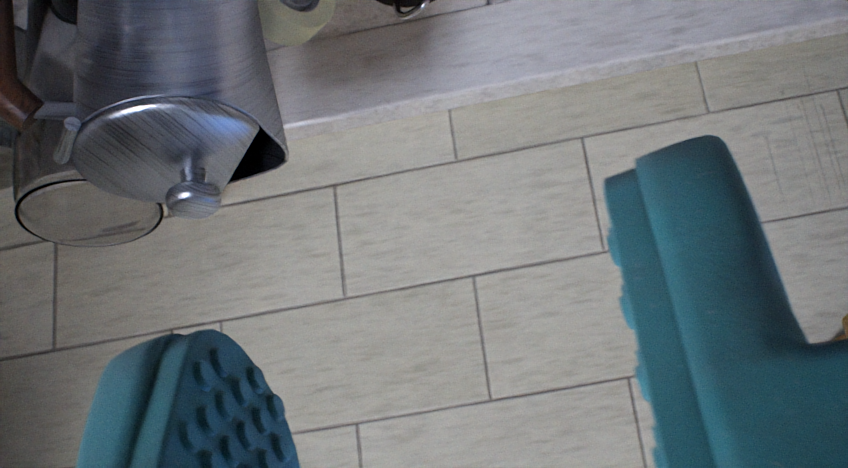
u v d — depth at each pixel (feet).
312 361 2.315
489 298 2.300
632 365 2.195
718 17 2.387
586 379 2.201
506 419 2.199
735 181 0.333
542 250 2.320
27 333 2.457
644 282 0.311
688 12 2.404
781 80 2.371
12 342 2.455
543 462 2.154
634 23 2.417
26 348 2.443
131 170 1.767
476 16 2.493
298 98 2.493
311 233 2.428
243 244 2.447
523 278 2.304
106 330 2.426
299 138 2.515
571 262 2.299
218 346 0.402
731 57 2.412
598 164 2.371
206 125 1.700
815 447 0.244
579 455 2.147
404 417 2.236
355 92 2.473
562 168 2.382
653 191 0.336
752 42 2.376
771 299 0.289
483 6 2.502
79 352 2.417
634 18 2.422
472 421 2.209
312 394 2.288
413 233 2.386
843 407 0.249
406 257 2.367
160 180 1.799
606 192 0.350
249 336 2.361
